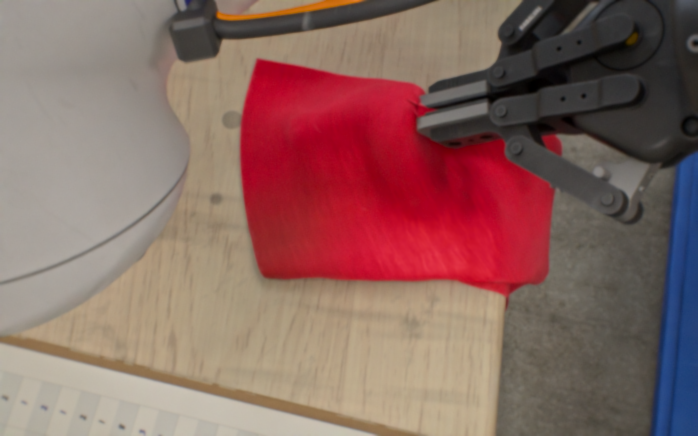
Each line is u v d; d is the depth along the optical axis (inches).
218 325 20.87
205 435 19.97
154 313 20.94
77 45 11.08
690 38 16.55
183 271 21.22
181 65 22.72
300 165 21.18
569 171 18.39
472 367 20.62
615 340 60.25
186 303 21.01
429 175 20.77
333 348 20.73
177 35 11.47
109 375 20.35
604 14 18.63
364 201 21.32
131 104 12.13
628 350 60.07
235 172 21.92
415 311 20.97
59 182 11.45
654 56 18.01
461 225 21.05
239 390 20.33
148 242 12.49
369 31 23.00
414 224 21.24
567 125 19.12
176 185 12.79
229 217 21.60
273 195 21.41
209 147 22.10
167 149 12.69
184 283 21.14
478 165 21.38
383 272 20.80
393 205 21.31
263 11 23.15
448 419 20.29
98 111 11.68
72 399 20.20
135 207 12.17
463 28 23.03
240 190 21.79
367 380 20.52
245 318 20.92
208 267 21.25
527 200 21.95
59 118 11.29
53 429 20.02
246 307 20.99
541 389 59.32
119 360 20.53
